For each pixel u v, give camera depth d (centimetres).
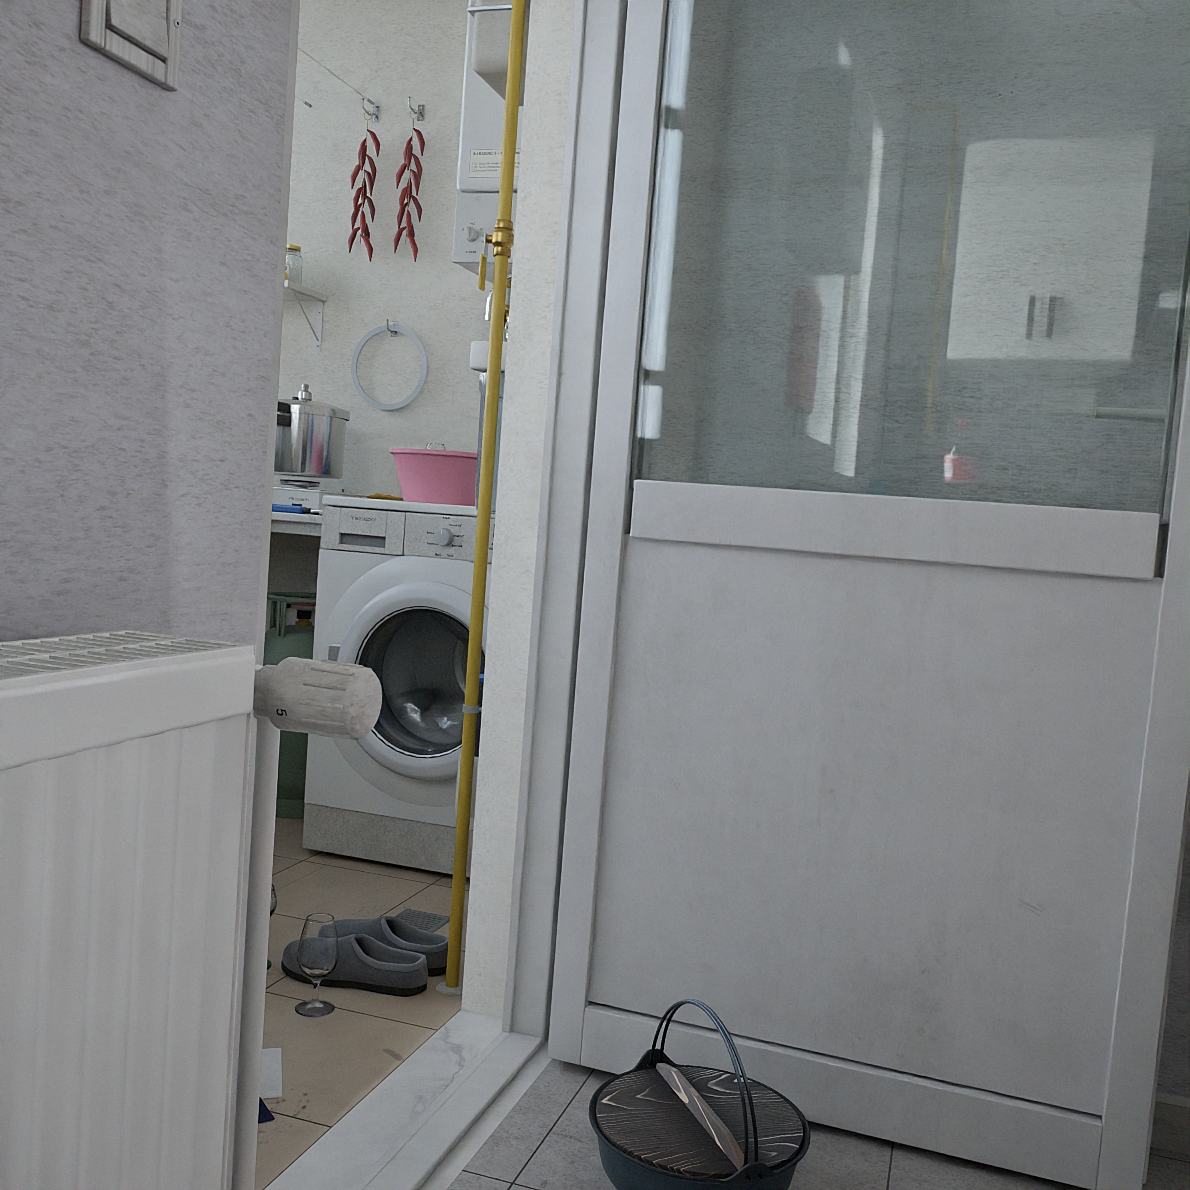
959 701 156.9
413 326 324.0
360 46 325.2
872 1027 162.6
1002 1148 156.1
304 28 330.2
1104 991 152.3
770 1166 136.8
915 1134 159.8
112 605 78.0
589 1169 151.3
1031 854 154.6
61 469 72.5
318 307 332.4
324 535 269.2
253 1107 83.3
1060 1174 153.7
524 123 186.5
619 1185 140.4
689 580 168.8
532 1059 180.6
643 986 173.7
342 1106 162.3
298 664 74.1
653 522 168.8
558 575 181.7
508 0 196.4
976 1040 158.0
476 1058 177.1
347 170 328.0
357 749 269.4
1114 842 151.2
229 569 90.0
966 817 157.2
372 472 329.8
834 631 162.1
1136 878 149.2
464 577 259.4
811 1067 164.3
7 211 66.7
